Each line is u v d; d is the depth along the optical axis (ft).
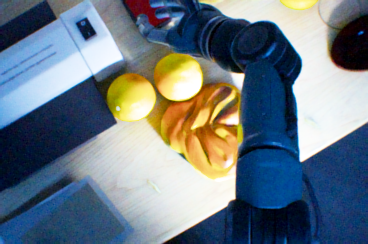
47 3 4.387
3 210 4.320
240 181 2.840
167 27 4.464
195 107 4.241
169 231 4.257
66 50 4.187
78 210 4.190
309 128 4.322
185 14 3.468
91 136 4.237
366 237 6.587
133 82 4.182
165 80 4.194
